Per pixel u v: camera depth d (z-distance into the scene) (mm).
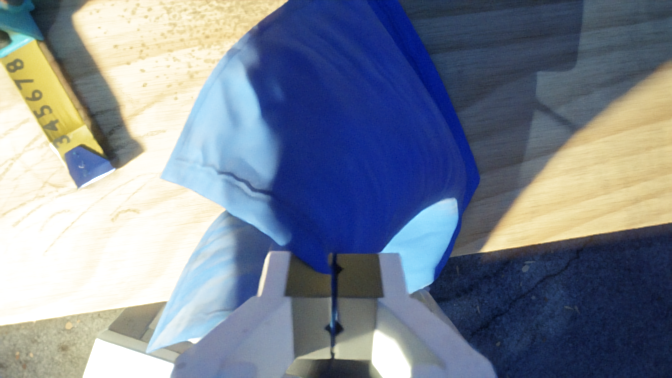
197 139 163
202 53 227
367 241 123
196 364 71
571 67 244
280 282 91
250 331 78
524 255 985
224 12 225
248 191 120
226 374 70
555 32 240
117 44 223
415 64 235
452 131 242
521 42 240
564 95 245
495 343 1008
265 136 134
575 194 254
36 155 227
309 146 126
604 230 258
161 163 232
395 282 92
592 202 255
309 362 636
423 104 185
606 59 245
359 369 644
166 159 232
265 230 106
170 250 239
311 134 130
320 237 101
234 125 146
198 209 237
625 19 242
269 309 84
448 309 987
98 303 239
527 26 239
